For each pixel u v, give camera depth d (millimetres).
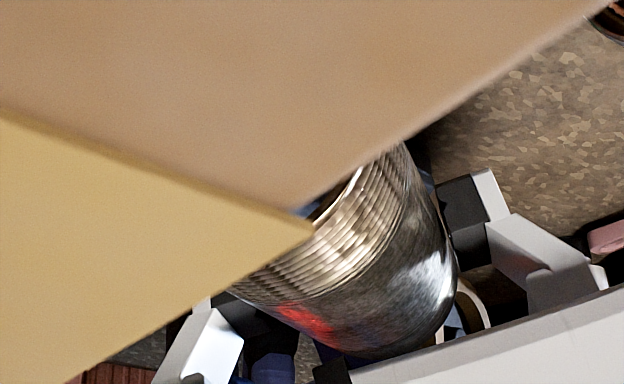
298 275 112
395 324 156
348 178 103
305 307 126
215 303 161
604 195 357
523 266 147
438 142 306
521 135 299
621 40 113
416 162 299
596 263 461
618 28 117
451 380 120
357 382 126
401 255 130
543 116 284
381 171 109
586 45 237
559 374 113
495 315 550
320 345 403
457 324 484
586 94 267
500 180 341
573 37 234
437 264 157
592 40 235
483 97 272
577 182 342
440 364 123
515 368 117
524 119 287
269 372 455
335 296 124
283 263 107
